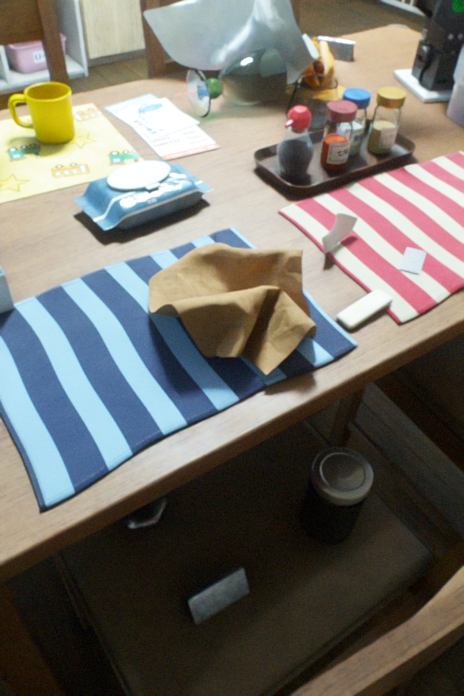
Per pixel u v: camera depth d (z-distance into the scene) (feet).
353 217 2.557
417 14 12.072
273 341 2.026
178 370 2.030
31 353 2.063
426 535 4.117
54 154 3.035
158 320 2.200
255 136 3.254
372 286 2.371
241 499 2.665
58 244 2.515
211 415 1.909
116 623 2.278
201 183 2.782
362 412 4.855
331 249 2.535
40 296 2.261
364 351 2.132
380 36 4.428
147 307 2.247
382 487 4.372
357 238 2.604
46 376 1.992
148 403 1.923
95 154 3.049
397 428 4.751
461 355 3.319
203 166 3.009
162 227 2.626
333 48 4.049
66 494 1.681
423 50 3.594
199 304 1.925
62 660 3.490
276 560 2.463
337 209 2.758
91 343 2.106
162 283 2.229
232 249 2.250
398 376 3.298
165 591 2.356
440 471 4.483
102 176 2.901
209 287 2.266
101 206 2.584
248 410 1.928
